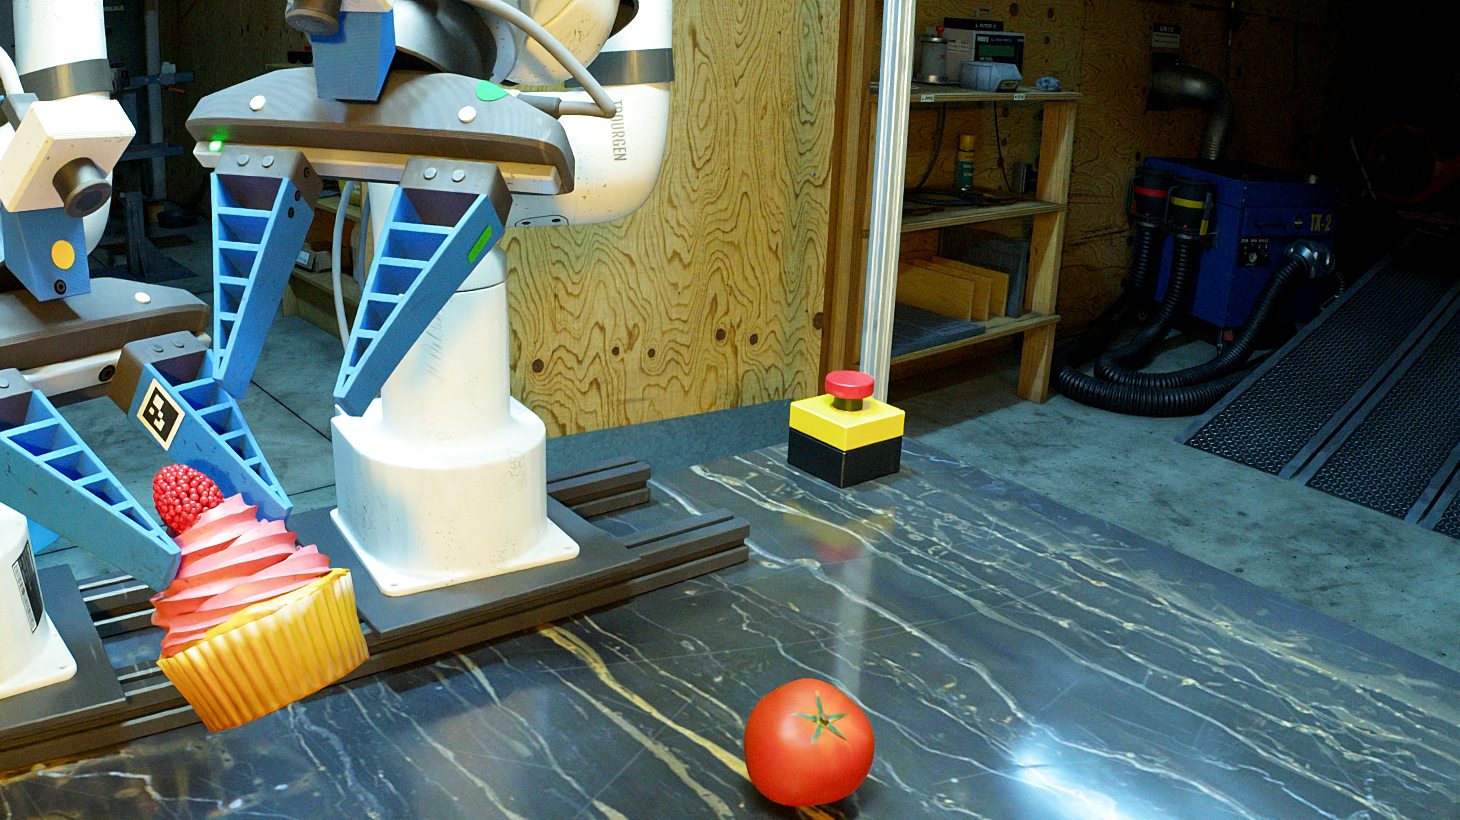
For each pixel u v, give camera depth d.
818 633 0.745
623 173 0.688
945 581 0.815
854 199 2.706
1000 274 3.488
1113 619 0.765
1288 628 0.749
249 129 0.404
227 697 0.325
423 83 0.396
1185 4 4.439
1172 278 4.154
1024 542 0.876
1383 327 3.785
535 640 0.726
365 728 0.627
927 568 0.834
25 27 0.542
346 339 0.833
